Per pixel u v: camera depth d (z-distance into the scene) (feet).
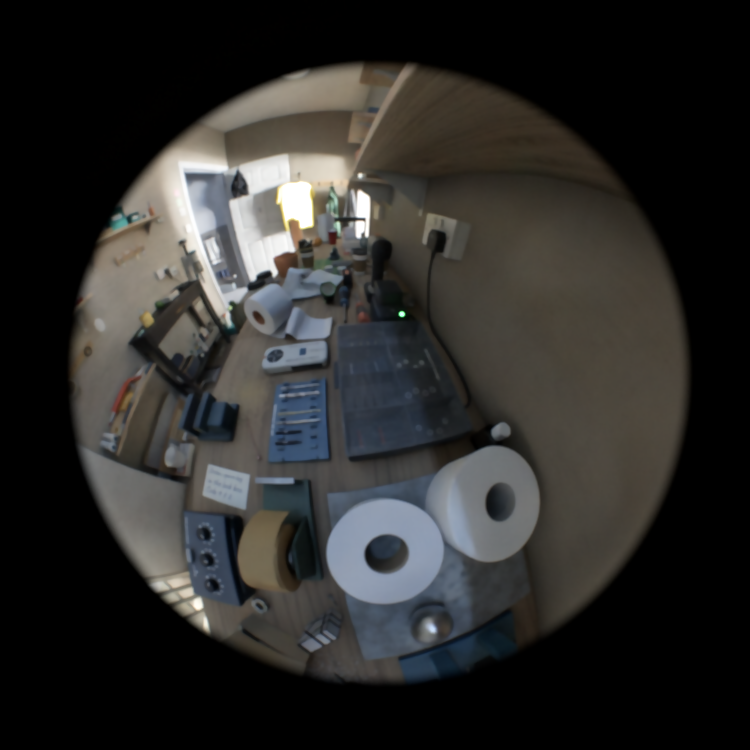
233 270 6.988
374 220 3.395
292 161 3.748
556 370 0.533
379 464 0.861
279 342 1.354
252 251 6.346
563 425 0.495
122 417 1.087
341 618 0.314
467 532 0.429
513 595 0.318
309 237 7.038
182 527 1.512
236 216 4.654
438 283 1.413
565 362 0.486
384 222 2.656
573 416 0.449
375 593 0.339
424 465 0.868
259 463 0.778
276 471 0.771
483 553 0.370
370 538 0.483
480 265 0.879
